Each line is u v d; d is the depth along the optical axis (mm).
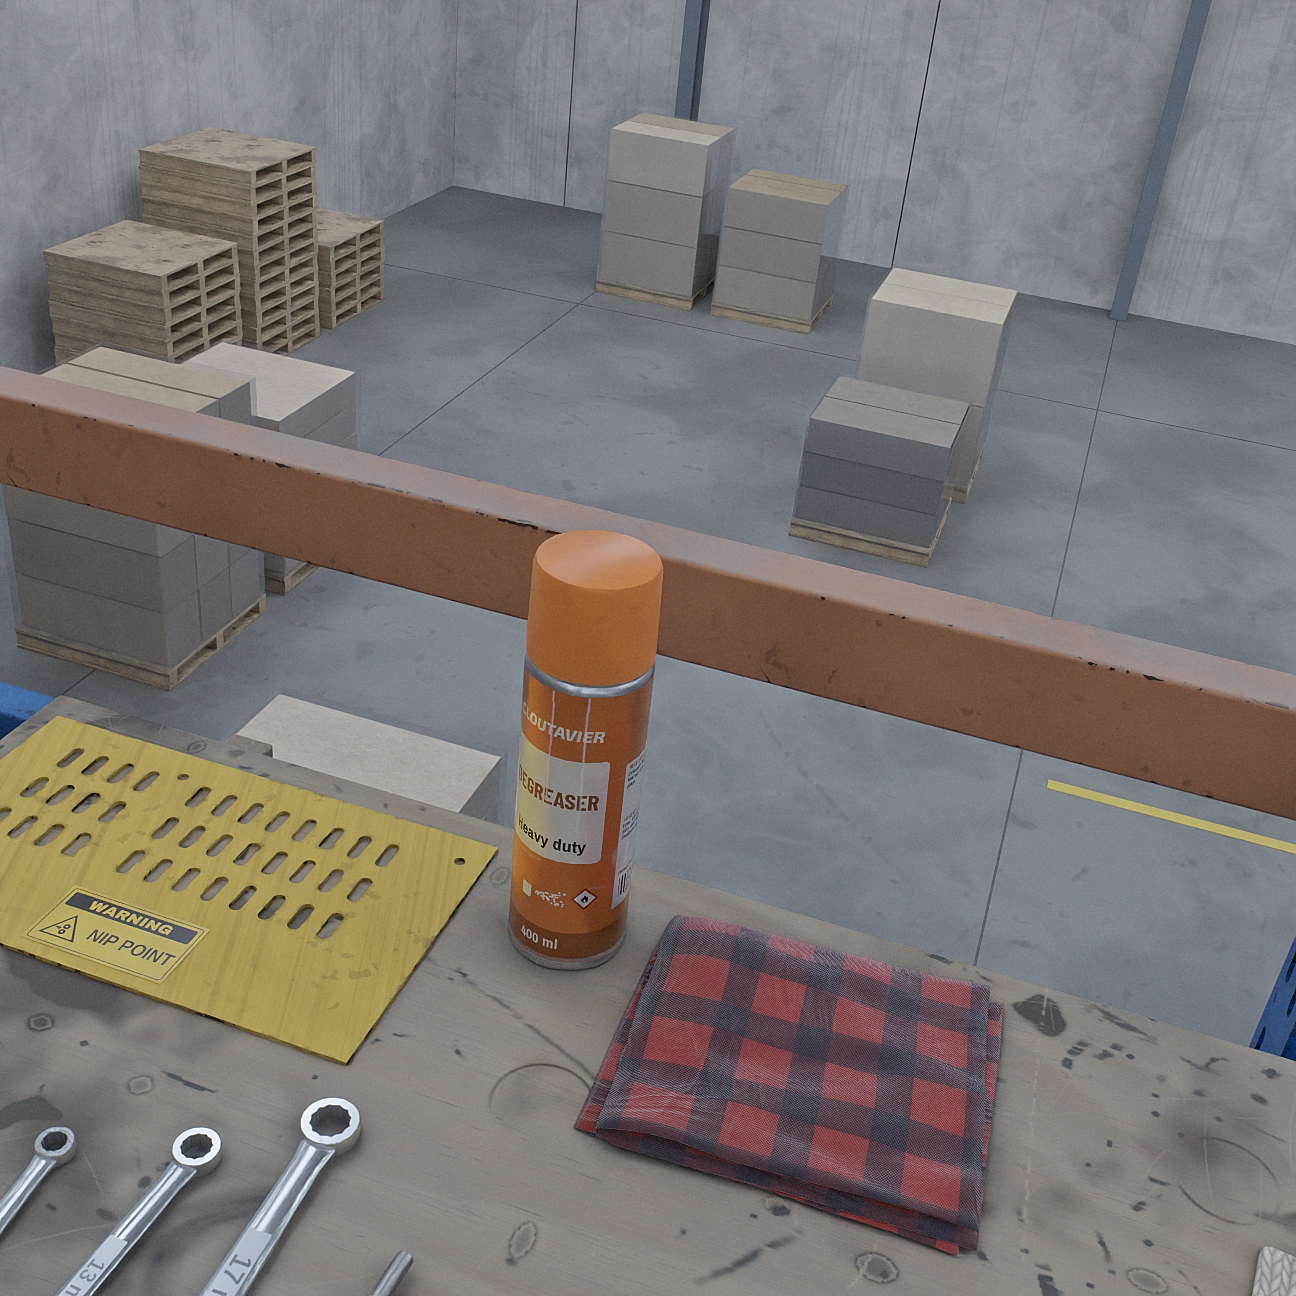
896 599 989
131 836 855
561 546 711
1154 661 950
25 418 1139
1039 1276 662
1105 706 956
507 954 805
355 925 810
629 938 825
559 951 792
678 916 836
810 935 841
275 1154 680
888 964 819
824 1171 688
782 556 1027
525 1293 631
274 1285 623
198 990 758
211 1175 667
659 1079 732
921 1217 678
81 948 775
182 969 769
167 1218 646
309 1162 669
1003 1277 660
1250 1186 717
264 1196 659
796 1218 677
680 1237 662
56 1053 718
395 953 794
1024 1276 662
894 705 1006
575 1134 705
